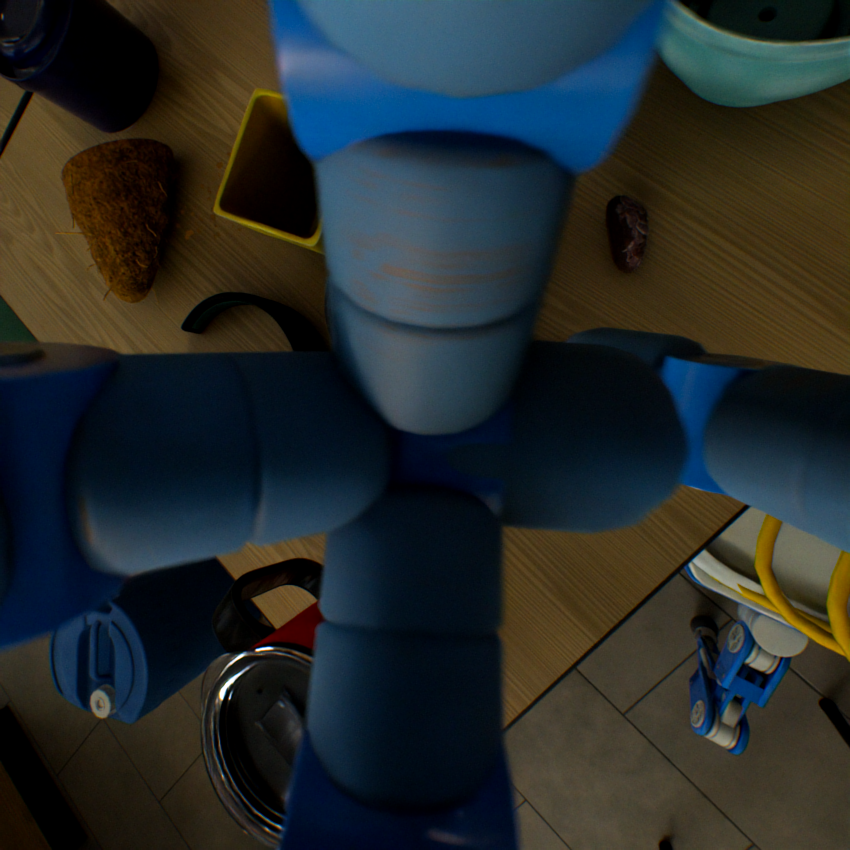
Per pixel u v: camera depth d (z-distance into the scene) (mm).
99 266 421
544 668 335
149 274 432
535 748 1052
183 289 447
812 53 206
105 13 408
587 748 1016
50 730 1555
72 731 1522
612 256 315
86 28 390
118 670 961
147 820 1415
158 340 457
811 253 288
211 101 440
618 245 304
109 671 1011
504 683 344
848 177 282
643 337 73
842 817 872
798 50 206
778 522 621
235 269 428
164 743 1398
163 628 995
